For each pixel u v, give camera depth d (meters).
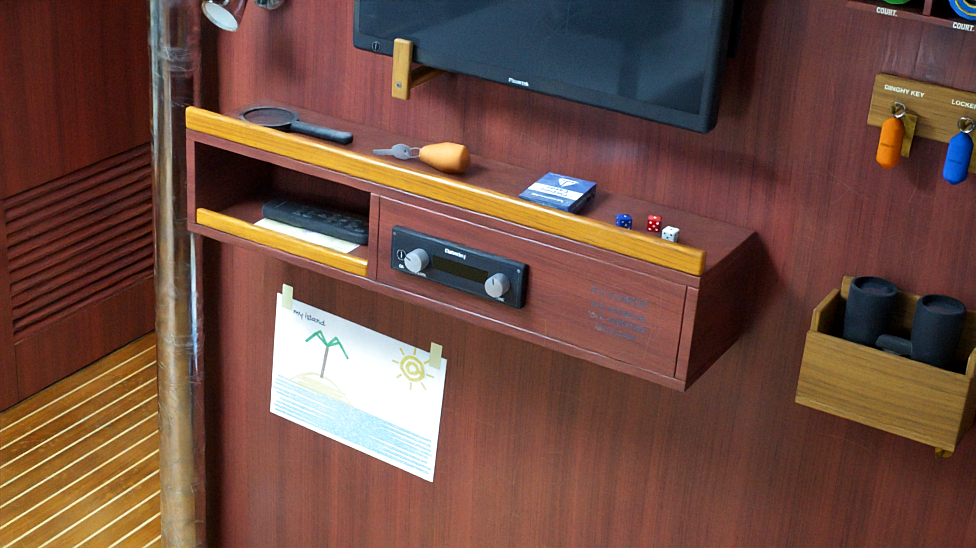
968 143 1.658
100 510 3.194
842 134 1.762
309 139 1.953
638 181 1.919
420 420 2.241
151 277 3.836
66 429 3.468
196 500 2.456
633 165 1.915
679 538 2.079
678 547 2.085
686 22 1.711
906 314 1.790
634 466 2.075
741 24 1.774
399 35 1.913
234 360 2.396
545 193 1.871
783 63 1.769
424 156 1.955
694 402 1.991
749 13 1.768
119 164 3.634
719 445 1.994
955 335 1.719
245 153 2.006
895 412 1.756
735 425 1.971
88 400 3.588
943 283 1.763
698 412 1.993
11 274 3.417
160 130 2.178
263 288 2.310
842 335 1.842
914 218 1.753
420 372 2.209
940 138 1.693
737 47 1.785
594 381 2.060
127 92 3.568
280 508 2.460
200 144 2.058
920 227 1.753
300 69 2.129
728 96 1.818
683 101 1.747
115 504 3.217
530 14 1.808
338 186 2.168
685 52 1.724
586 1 1.765
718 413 1.978
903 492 1.882
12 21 3.198
